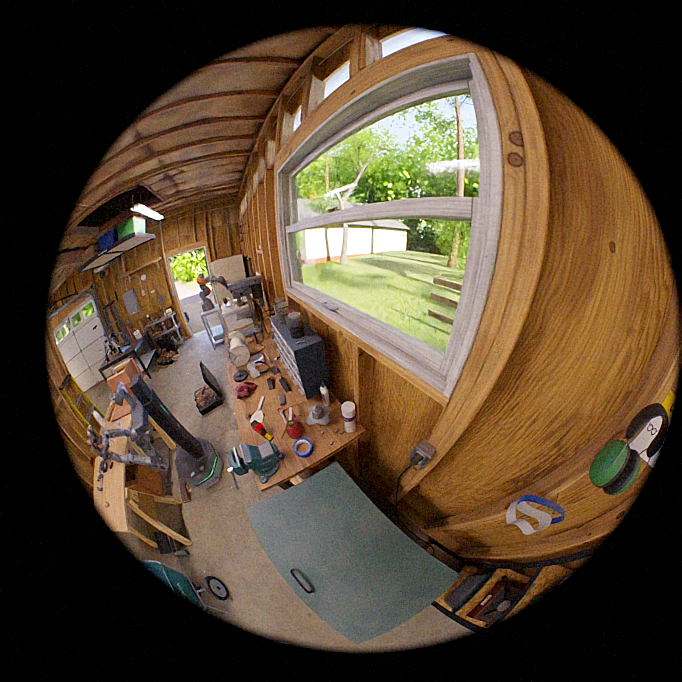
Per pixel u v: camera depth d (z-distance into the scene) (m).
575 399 0.207
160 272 2.279
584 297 0.166
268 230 1.217
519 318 0.232
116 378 0.687
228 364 1.307
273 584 0.369
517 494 0.323
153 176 0.572
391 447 0.939
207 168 1.191
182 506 0.667
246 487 1.103
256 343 1.576
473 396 0.348
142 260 1.860
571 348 0.209
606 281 0.117
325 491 0.606
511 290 0.232
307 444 0.805
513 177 0.145
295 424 0.813
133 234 0.813
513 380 0.336
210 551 0.421
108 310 1.426
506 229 0.197
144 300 2.173
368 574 0.286
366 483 1.284
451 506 0.654
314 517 0.497
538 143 0.075
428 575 0.254
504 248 0.213
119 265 1.389
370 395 0.884
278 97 0.436
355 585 0.240
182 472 0.840
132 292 1.824
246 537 0.691
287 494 0.571
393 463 1.001
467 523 0.456
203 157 0.882
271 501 0.528
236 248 3.409
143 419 0.533
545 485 0.225
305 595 0.172
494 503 0.412
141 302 2.123
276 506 0.512
